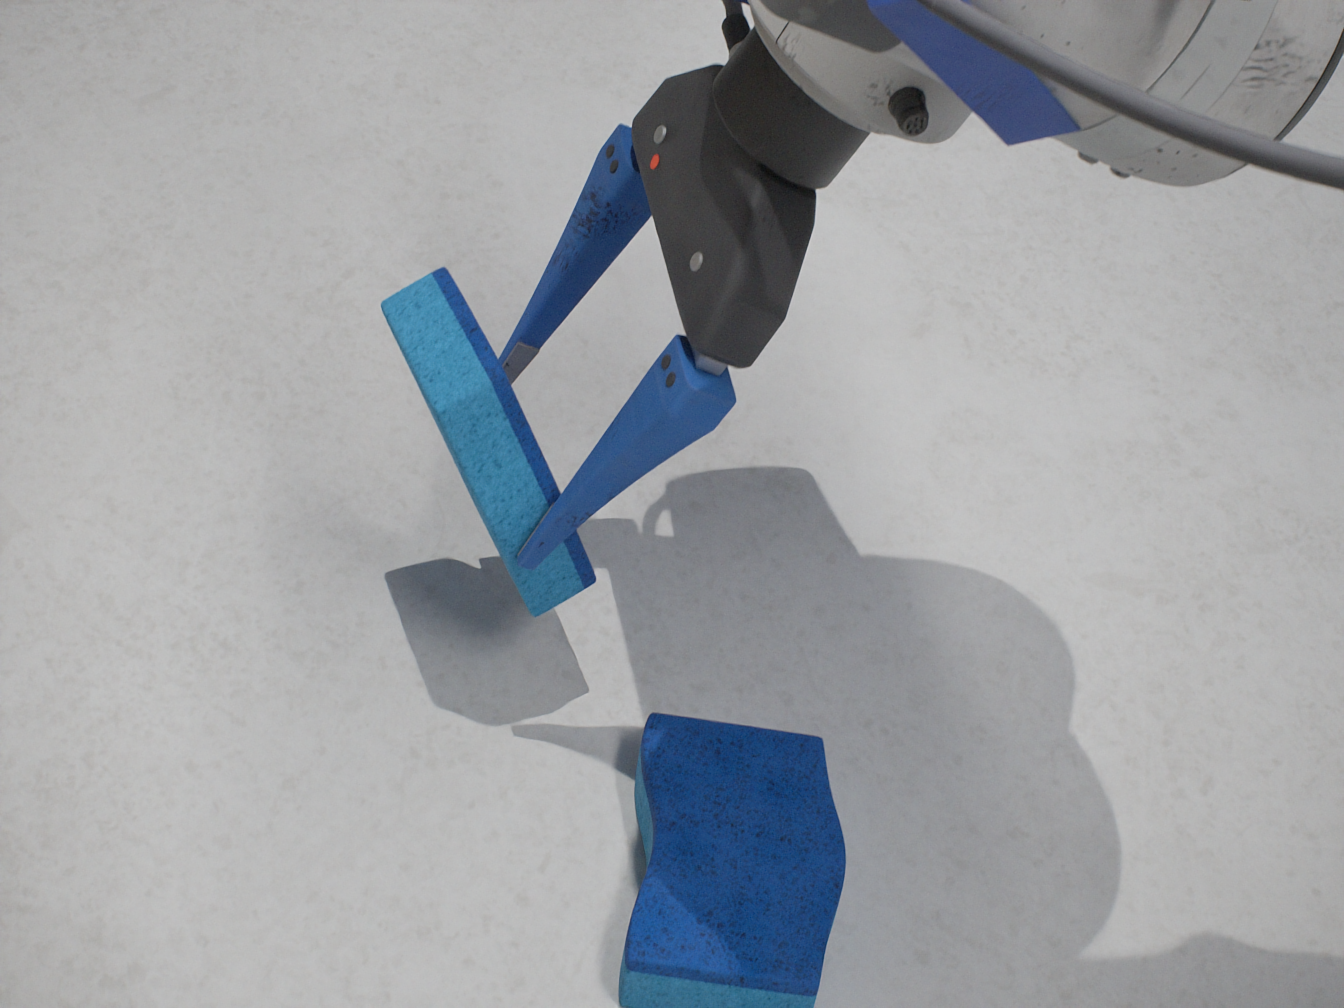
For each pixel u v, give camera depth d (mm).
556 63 1194
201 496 987
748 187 800
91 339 1035
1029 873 920
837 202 1154
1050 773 951
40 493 977
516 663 953
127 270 1064
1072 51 641
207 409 1018
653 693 952
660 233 836
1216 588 1025
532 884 888
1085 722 970
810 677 967
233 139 1128
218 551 970
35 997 834
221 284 1066
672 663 963
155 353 1035
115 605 946
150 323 1046
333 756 913
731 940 851
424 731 926
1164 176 693
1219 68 655
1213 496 1060
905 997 878
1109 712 975
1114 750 963
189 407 1017
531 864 894
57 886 863
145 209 1091
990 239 1151
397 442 1020
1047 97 653
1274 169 520
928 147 1189
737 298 796
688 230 822
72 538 965
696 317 806
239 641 942
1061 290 1134
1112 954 901
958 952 893
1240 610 1019
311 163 1124
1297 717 986
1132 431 1080
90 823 881
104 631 937
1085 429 1077
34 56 1148
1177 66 652
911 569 1011
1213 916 918
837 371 1080
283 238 1090
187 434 1008
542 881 890
